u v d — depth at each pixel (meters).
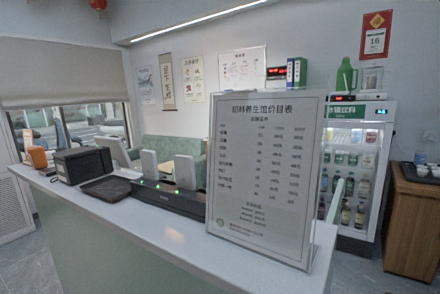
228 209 0.447
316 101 0.330
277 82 2.277
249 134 0.403
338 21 1.854
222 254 0.420
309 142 0.342
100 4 2.656
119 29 3.022
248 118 0.401
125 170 1.404
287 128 0.360
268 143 0.382
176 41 2.877
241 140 0.414
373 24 1.727
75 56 2.786
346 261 1.723
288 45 2.126
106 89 3.154
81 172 0.824
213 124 0.450
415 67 1.653
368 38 1.758
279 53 2.192
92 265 0.934
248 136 0.404
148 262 0.636
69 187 0.797
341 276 1.586
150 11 2.625
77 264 1.062
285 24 2.093
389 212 1.698
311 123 0.337
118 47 3.240
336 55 1.925
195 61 2.782
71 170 0.793
